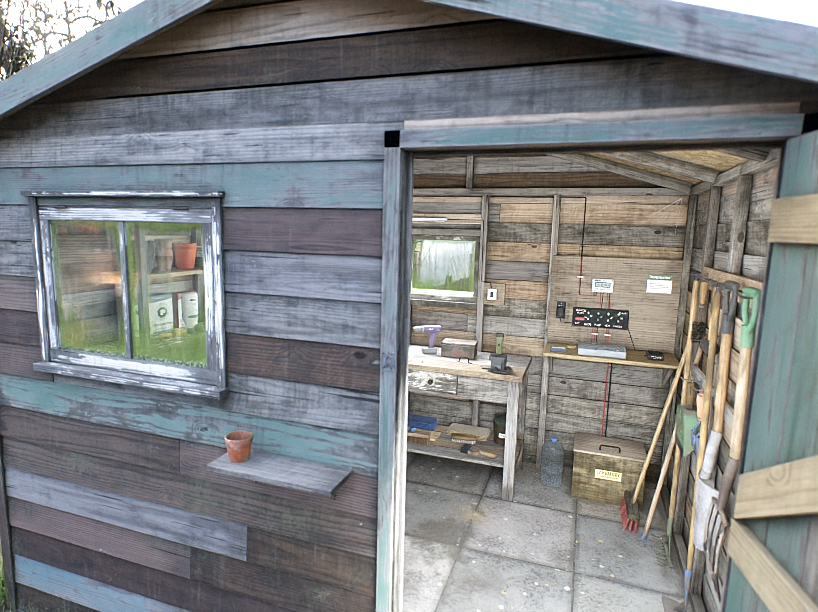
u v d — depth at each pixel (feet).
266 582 5.940
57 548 7.100
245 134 5.239
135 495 6.437
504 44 4.302
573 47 4.133
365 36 4.686
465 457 11.332
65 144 6.057
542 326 12.197
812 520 3.206
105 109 5.790
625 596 8.201
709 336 7.390
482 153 4.620
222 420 5.838
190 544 6.237
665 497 11.059
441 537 9.657
